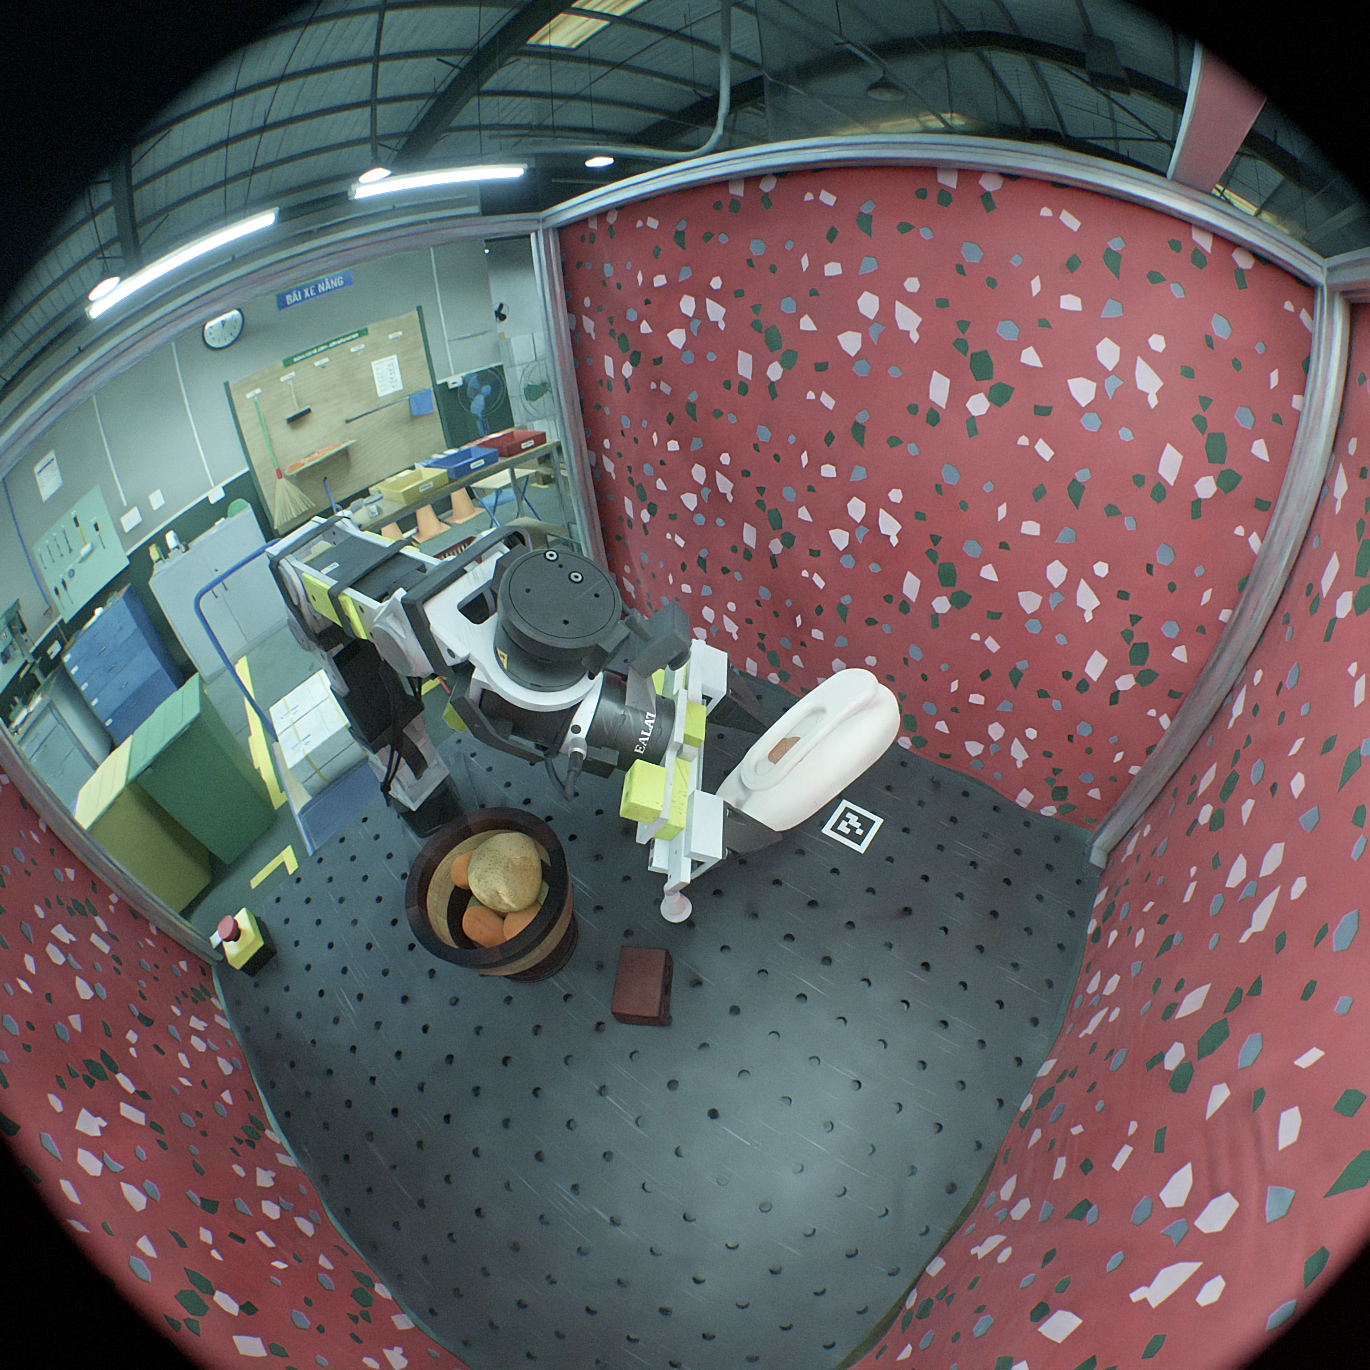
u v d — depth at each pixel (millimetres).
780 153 287
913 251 329
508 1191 344
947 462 462
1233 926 220
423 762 585
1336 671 170
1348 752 144
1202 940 255
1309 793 180
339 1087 395
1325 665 185
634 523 821
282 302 1797
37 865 165
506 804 706
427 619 243
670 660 293
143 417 1368
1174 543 346
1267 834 221
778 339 480
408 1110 393
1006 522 459
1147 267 201
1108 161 134
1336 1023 76
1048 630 500
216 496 2162
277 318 1848
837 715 362
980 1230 263
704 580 800
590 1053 463
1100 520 389
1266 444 223
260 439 2221
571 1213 333
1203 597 353
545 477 4003
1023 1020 449
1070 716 531
